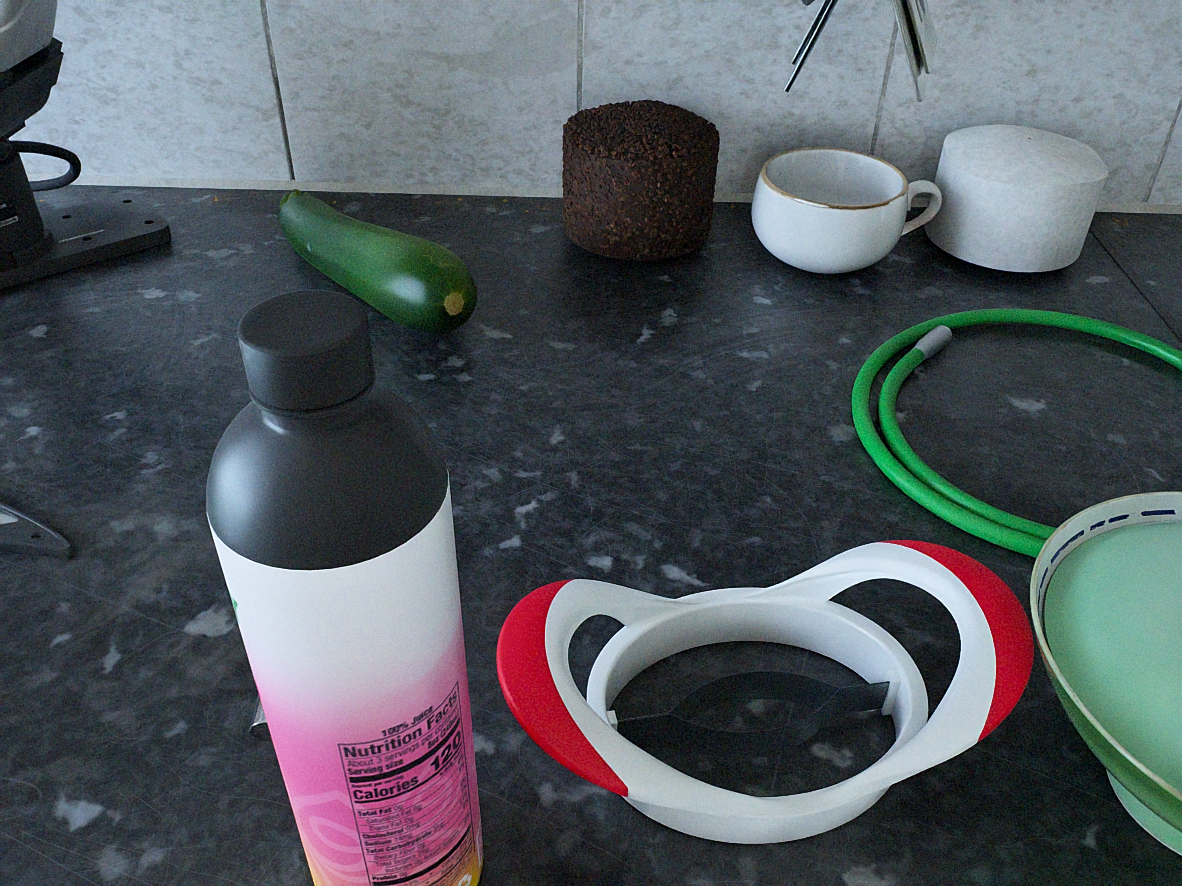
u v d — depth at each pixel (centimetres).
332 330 20.0
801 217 61.9
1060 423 53.8
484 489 48.5
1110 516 37.7
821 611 39.6
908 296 64.1
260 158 73.4
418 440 22.1
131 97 70.8
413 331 59.5
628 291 63.8
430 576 22.8
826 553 45.6
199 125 72.0
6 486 47.9
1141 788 29.4
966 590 36.1
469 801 29.3
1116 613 32.6
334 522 20.6
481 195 74.5
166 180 74.4
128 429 51.6
